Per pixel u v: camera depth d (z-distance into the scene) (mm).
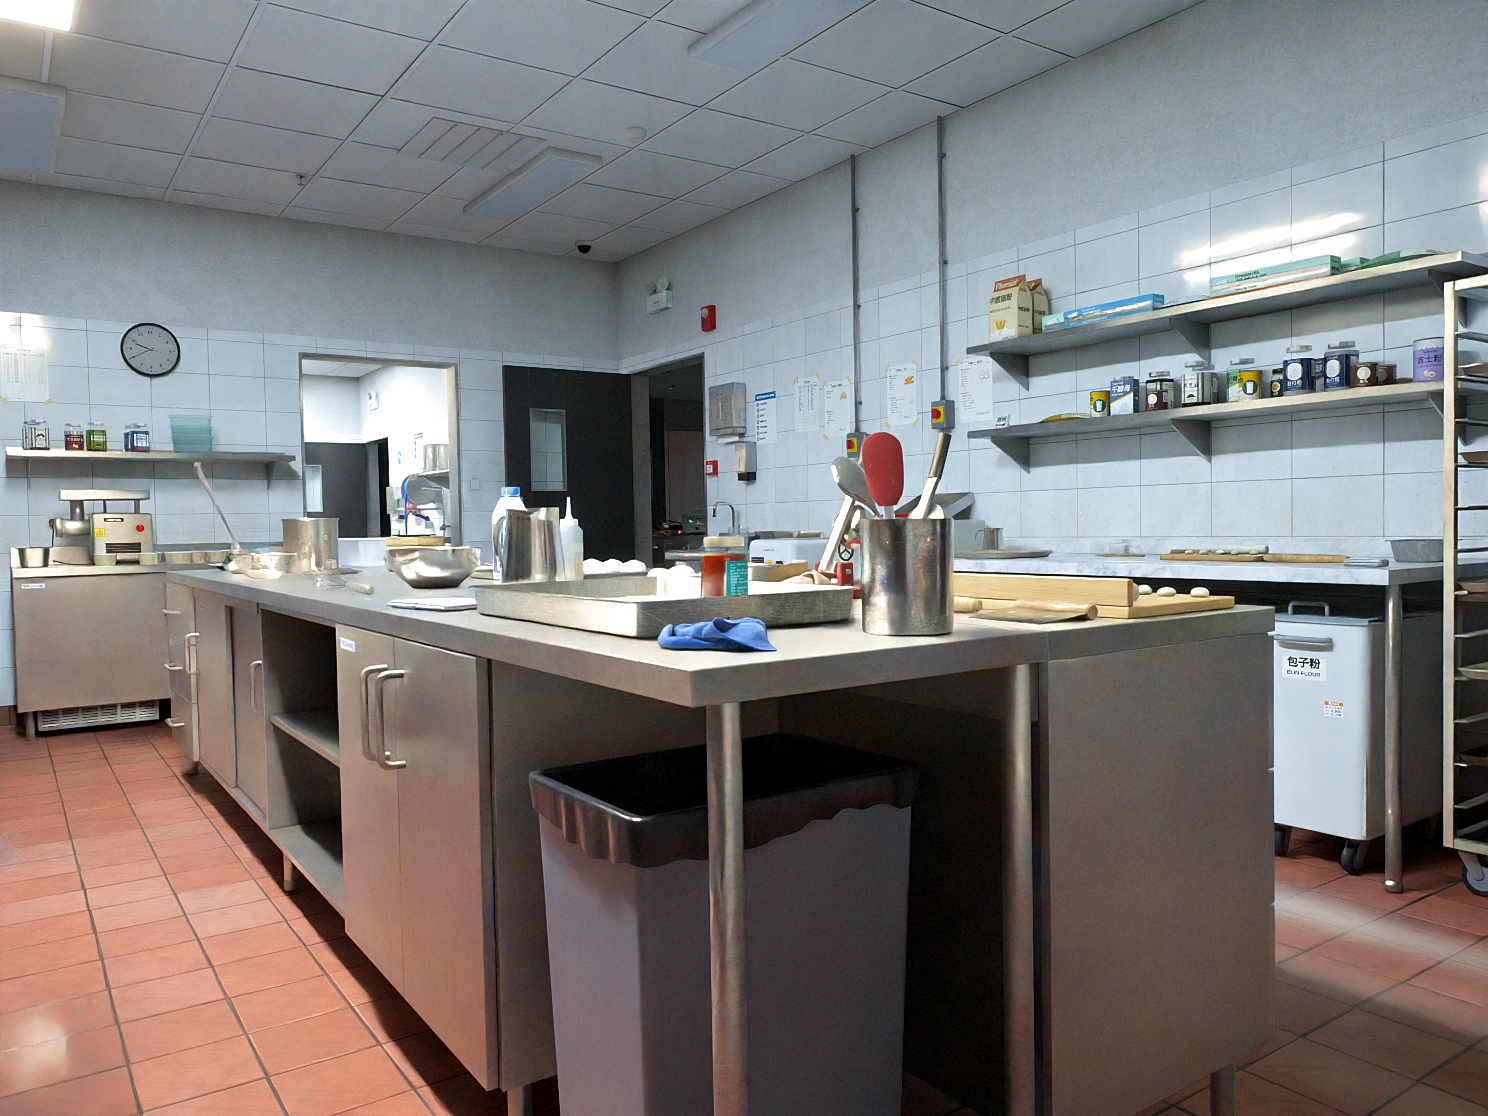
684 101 4841
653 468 15643
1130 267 4284
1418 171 3414
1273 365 3821
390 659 1944
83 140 5168
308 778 3085
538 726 1645
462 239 7068
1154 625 1538
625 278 7664
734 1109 1141
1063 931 1435
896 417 5417
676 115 5004
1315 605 3008
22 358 5774
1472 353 3308
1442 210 3364
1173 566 3258
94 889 3056
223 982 2403
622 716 1726
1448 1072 1917
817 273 5895
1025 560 3842
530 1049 1646
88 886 3083
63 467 5889
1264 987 1716
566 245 7292
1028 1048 1401
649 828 1237
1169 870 1567
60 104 4627
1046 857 1422
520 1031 1636
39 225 5810
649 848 1239
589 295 7664
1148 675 1531
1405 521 3480
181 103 4755
